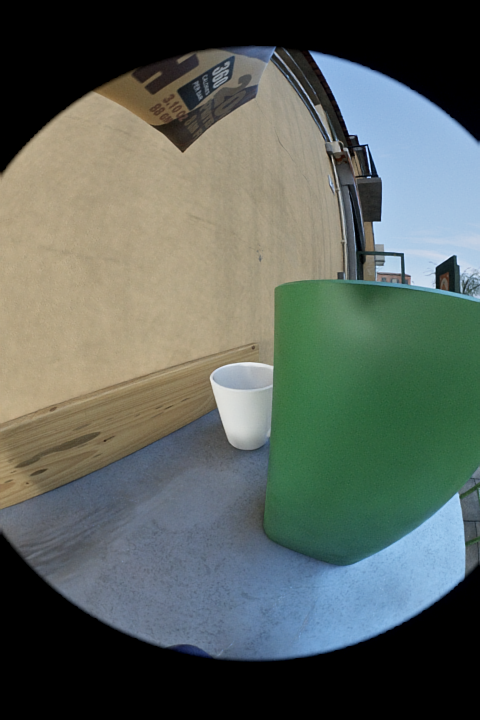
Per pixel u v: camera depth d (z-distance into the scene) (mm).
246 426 185
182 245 215
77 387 133
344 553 51
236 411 177
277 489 67
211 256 262
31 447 67
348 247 1361
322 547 59
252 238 334
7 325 57
